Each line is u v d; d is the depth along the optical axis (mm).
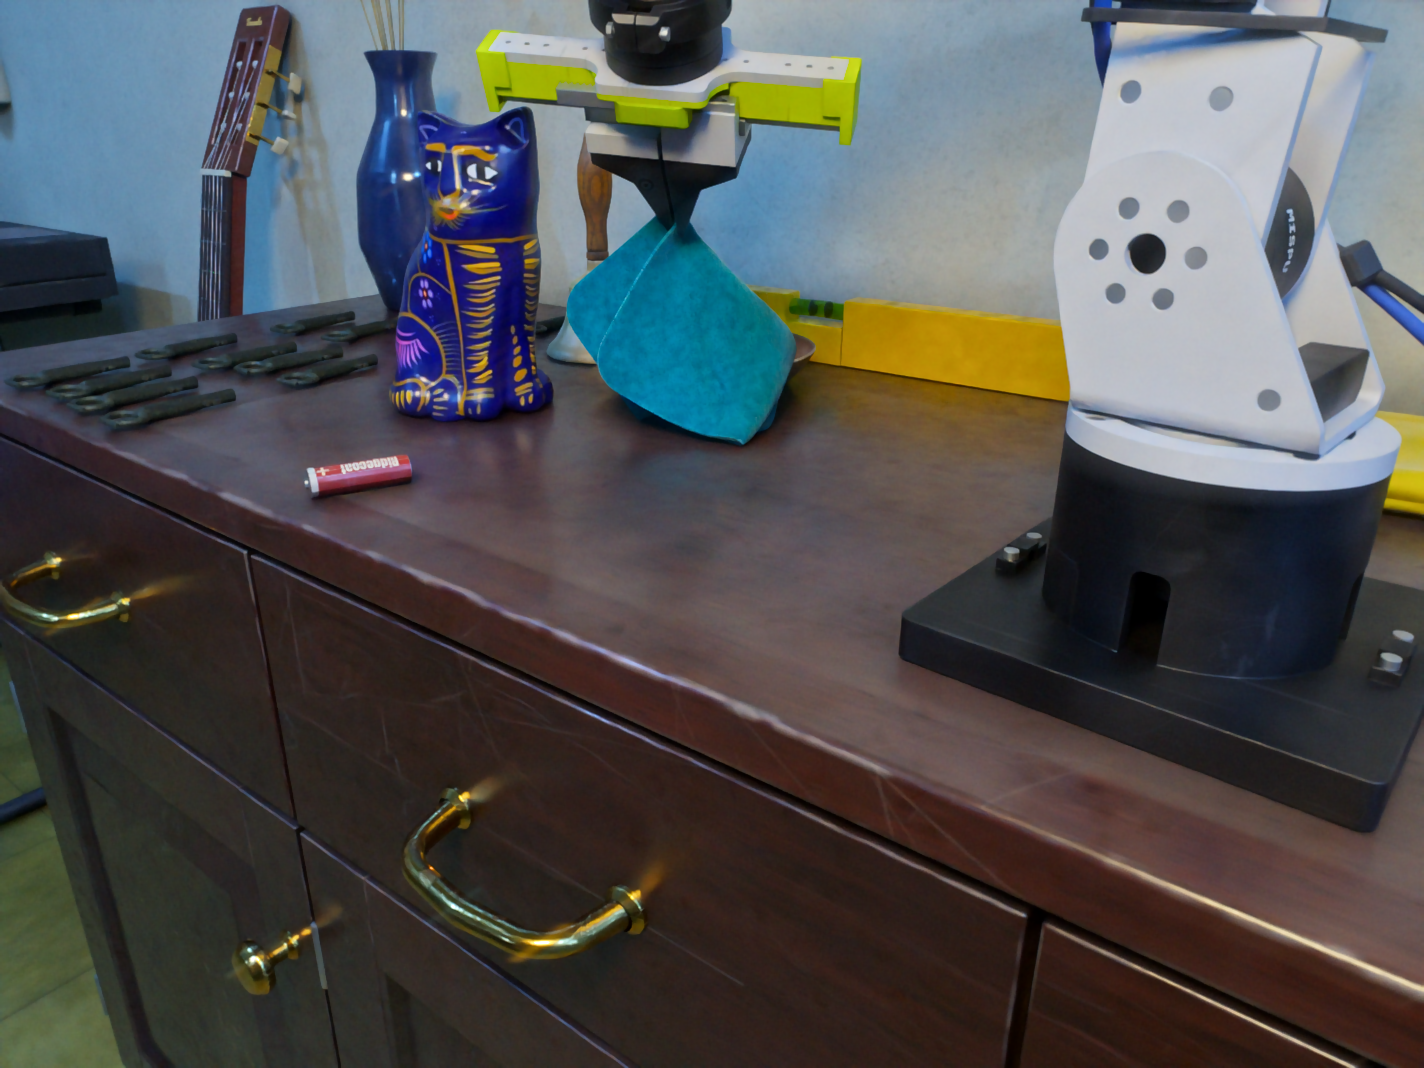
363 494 497
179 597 575
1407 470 468
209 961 741
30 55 1524
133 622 631
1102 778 286
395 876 510
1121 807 274
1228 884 247
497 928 377
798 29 752
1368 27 278
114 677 683
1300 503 284
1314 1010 233
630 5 444
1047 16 645
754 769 324
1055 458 550
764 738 317
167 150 1360
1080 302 312
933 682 334
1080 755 296
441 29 979
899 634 364
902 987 315
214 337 799
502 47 501
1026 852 269
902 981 314
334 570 453
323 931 588
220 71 1230
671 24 444
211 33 1218
